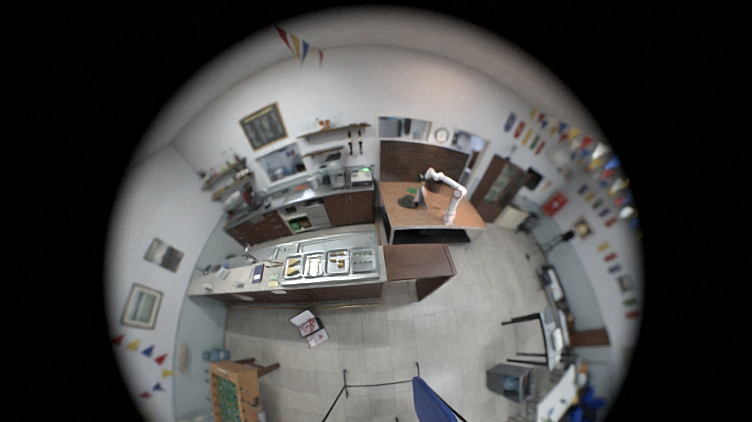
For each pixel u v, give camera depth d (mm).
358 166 1938
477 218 1860
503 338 1705
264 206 1894
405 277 1061
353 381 1597
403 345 1817
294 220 2584
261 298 1608
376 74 540
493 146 1218
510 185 1615
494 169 1519
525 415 874
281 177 1951
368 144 1551
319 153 1568
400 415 1340
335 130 1252
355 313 2022
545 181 1342
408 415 1332
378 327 1935
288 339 1820
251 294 1403
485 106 652
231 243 2122
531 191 1796
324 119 1054
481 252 2480
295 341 1815
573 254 1402
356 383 1584
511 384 962
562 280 1852
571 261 1494
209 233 1456
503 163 1263
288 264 856
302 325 1775
